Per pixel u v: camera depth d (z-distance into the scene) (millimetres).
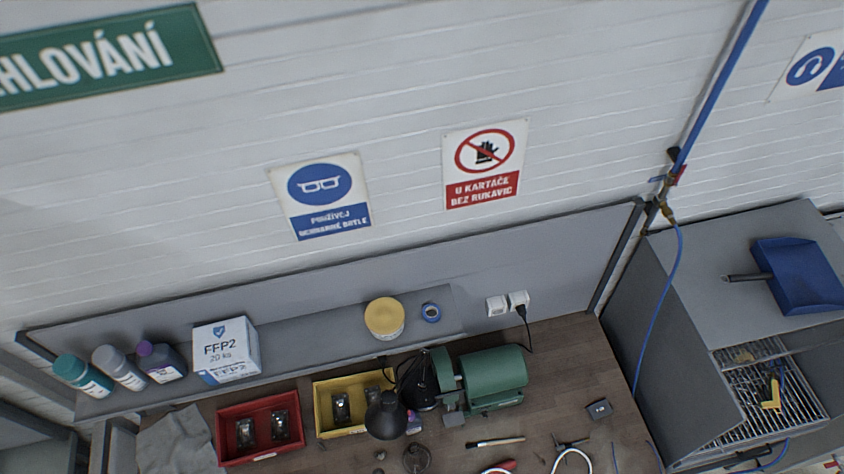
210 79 980
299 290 1556
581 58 1135
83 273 1345
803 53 1271
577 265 1819
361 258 1569
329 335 1636
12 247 1215
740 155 1571
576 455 1886
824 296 1636
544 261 1770
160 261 1374
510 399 1921
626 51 1147
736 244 1754
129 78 940
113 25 858
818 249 1726
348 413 1961
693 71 1242
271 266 1501
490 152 1312
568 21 1051
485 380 1815
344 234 1455
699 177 1619
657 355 1881
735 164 1604
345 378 2000
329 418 1992
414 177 1328
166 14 863
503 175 1397
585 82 1194
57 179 1090
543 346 2111
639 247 1845
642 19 1090
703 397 1643
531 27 1043
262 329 1658
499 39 1049
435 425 1965
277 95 1041
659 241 1774
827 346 1883
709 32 1157
